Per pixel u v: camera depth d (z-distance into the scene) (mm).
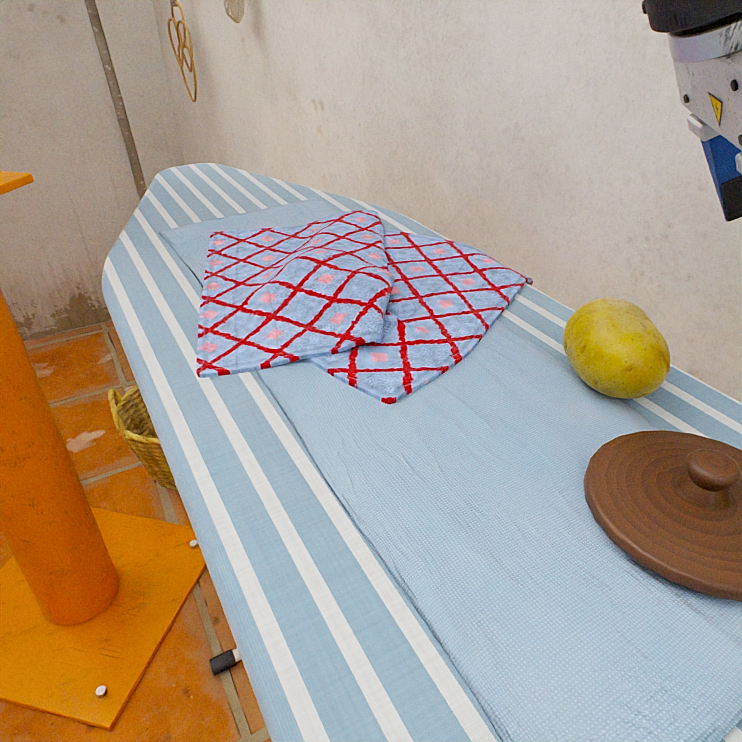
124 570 1360
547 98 601
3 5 1756
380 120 894
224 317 536
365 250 609
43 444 1037
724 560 295
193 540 1412
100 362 2101
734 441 394
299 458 388
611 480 341
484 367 466
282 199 817
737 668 268
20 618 1269
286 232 700
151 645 1210
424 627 288
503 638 281
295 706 259
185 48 1729
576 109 573
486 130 693
